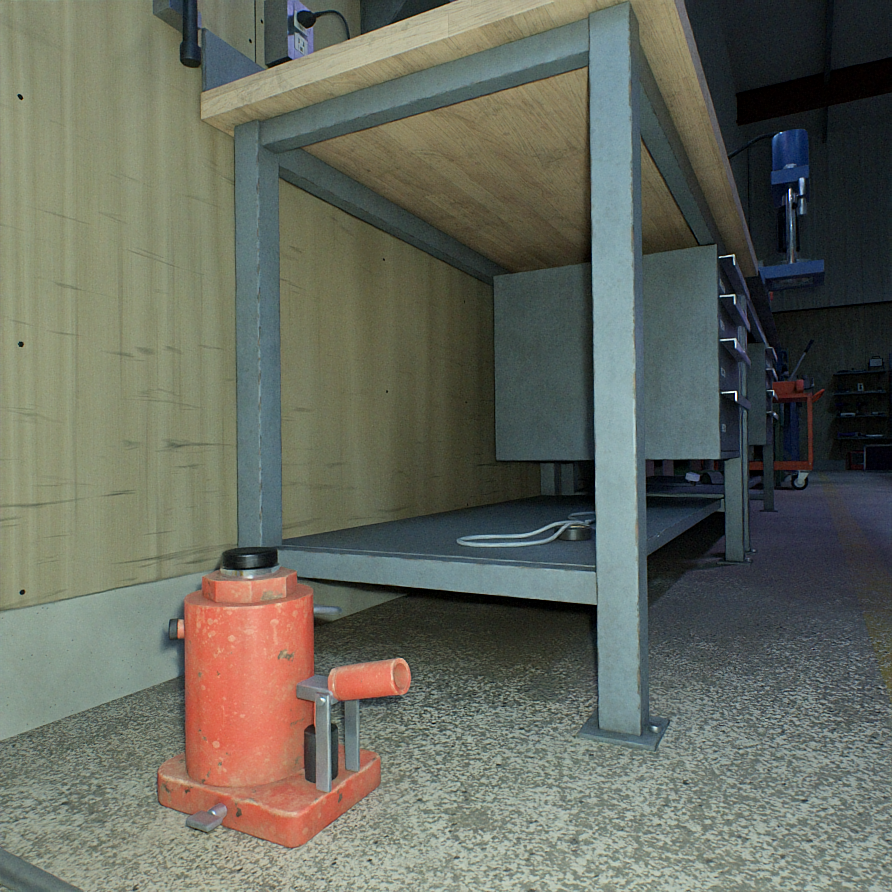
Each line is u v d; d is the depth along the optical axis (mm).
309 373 1316
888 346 10614
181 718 870
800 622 1313
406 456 1628
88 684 907
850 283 10872
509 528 1293
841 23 8192
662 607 1453
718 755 746
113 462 943
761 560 2052
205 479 1086
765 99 9618
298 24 1218
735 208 1481
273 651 638
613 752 756
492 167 1253
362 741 793
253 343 1062
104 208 937
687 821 614
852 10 7946
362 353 1474
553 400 1740
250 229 1066
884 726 818
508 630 1280
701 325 1573
